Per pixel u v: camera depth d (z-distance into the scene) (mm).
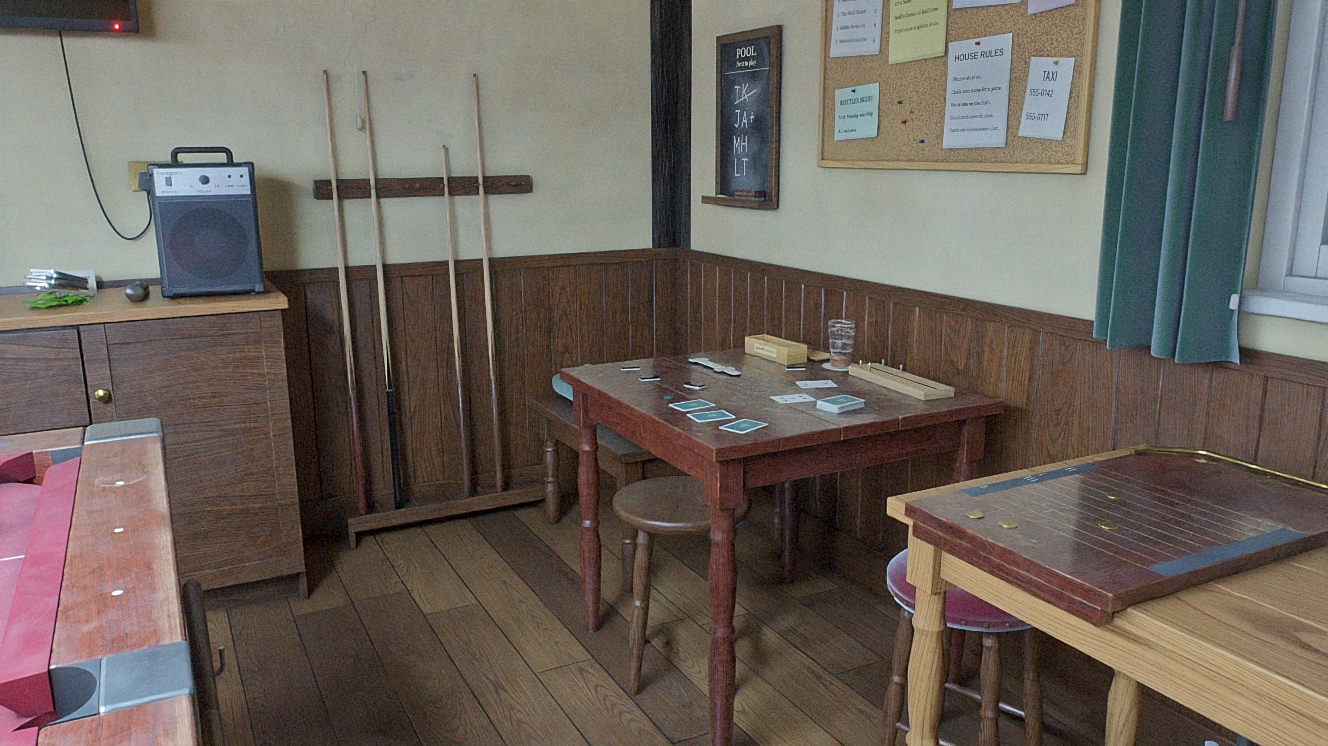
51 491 1379
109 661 911
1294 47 1804
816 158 2979
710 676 2097
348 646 2673
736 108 3294
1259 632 1163
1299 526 1416
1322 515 1457
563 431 3322
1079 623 1352
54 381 2532
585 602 2721
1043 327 2279
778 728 2281
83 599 1042
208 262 2713
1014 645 2466
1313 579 1302
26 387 2506
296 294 3222
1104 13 2062
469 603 2919
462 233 3430
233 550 2819
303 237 3197
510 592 2988
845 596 2942
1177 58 1882
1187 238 1871
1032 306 2313
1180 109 1803
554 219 3572
